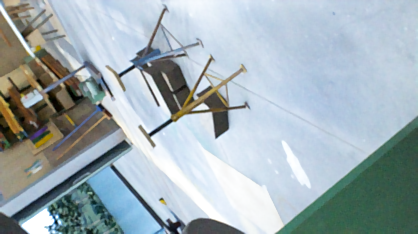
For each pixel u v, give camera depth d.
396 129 2.201
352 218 1.947
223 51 3.290
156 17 4.014
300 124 2.977
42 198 9.401
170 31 3.933
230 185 5.226
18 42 13.577
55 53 11.504
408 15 1.743
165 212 12.084
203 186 6.446
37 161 9.649
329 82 2.431
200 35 3.460
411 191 2.120
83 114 10.488
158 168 8.777
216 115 3.849
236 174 4.781
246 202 5.093
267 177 4.076
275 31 2.572
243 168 4.488
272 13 2.492
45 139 9.997
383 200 2.023
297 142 3.168
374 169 1.901
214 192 6.107
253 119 3.568
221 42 3.230
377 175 1.928
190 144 5.656
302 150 3.177
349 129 2.537
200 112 3.342
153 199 12.619
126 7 4.549
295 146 3.231
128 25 4.855
